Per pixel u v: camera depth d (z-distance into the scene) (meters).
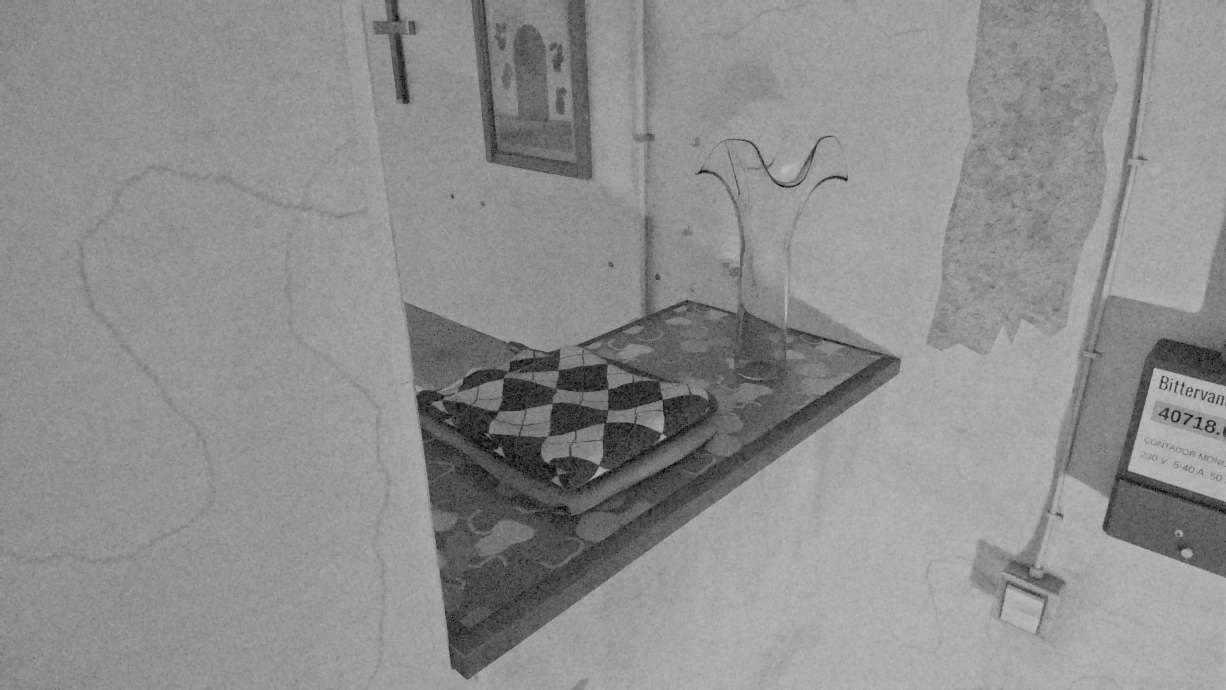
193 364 0.369
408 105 1.527
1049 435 0.869
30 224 0.305
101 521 0.354
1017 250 0.833
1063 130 0.767
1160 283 0.748
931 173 0.874
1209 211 0.700
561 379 0.864
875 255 0.949
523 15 1.226
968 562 0.986
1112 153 0.744
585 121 1.196
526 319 1.474
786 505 0.873
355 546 0.464
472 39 1.339
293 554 0.435
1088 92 0.741
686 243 1.146
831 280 1.000
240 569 0.413
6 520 0.324
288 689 0.454
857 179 0.935
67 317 0.324
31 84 0.293
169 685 0.398
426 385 1.396
